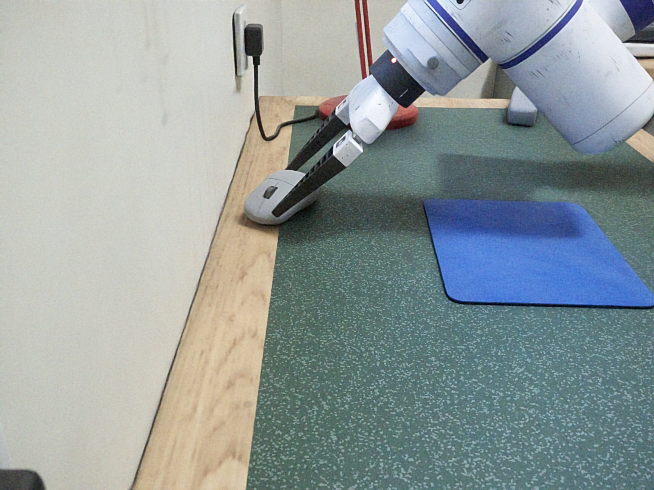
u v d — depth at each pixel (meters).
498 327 0.550
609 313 0.572
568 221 0.733
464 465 0.413
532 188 0.828
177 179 0.529
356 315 0.563
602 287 0.605
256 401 0.463
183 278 0.557
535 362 0.508
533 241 0.687
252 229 0.710
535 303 0.579
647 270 0.643
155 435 0.432
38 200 0.266
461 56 0.625
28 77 0.256
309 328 0.544
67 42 0.295
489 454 0.421
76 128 0.307
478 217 0.738
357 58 2.022
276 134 0.993
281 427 0.440
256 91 0.927
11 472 0.185
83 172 0.317
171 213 0.509
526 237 0.695
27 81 0.255
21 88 0.250
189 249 0.582
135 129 0.406
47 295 0.276
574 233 0.706
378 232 0.708
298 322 0.552
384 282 0.613
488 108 1.160
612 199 0.801
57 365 0.287
